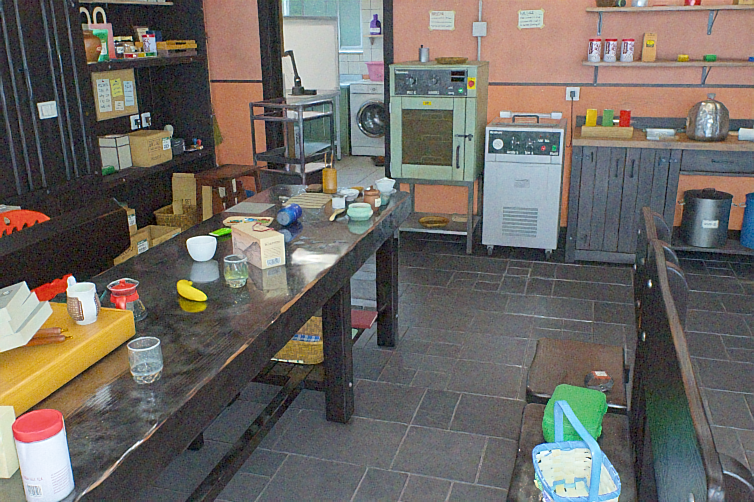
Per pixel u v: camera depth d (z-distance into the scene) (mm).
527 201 4465
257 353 1775
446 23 4810
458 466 2458
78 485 1191
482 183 4990
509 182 4458
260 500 2297
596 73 4490
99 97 4168
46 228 2156
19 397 1396
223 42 5316
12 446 1220
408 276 4314
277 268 2243
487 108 4850
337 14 8509
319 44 7719
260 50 5234
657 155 4186
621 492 1608
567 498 1420
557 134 4289
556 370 2174
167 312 1909
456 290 4078
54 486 1142
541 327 3568
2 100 3058
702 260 4538
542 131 4309
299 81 7149
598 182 4329
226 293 2039
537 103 4799
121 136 4025
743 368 3120
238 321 1844
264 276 2173
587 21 4558
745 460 2475
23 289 1578
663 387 1327
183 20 4602
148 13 4582
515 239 4561
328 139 8298
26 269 2059
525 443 1800
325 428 2701
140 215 4662
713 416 2746
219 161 5628
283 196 3135
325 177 3211
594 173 4320
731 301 3863
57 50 3295
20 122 3161
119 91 4341
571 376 2136
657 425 1371
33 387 1432
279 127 5487
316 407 2850
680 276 1647
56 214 3436
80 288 1702
